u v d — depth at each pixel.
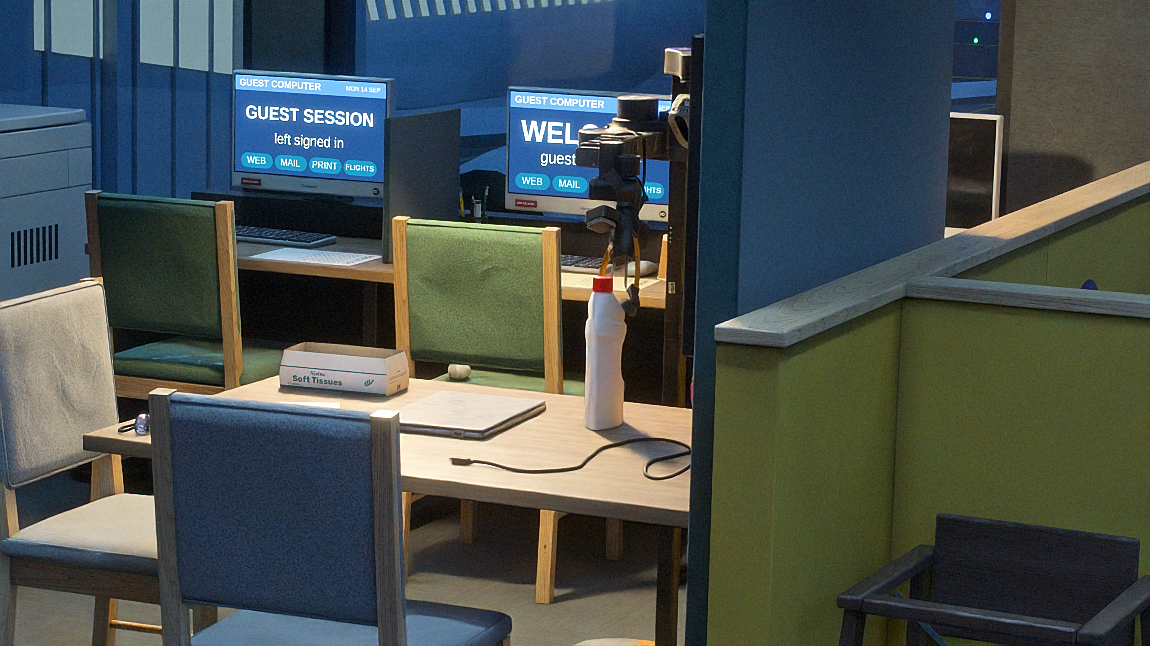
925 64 4.943
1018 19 6.843
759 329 3.973
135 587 5.127
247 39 7.807
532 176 7.255
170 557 4.424
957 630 4.371
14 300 5.245
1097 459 4.398
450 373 6.843
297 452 4.287
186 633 4.476
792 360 4.028
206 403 4.336
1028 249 5.219
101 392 5.495
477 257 6.547
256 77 7.562
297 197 7.702
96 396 5.477
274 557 4.361
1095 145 6.807
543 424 5.074
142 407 7.775
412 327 6.664
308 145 7.524
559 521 7.471
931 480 4.519
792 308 4.172
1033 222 5.308
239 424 4.314
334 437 4.260
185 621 4.470
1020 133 6.882
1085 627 3.948
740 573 4.050
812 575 4.204
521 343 6.571
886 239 4.824
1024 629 3.971
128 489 7.590
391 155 7.043
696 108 4.266
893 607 4.058
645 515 4.445
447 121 7.317
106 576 5.147
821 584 4.248
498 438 4.939
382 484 4.251
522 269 6.515
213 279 6.883
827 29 4.433
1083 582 4.267
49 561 5.173
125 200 6.942
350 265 7.027
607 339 5.010
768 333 3.965
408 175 7.140
